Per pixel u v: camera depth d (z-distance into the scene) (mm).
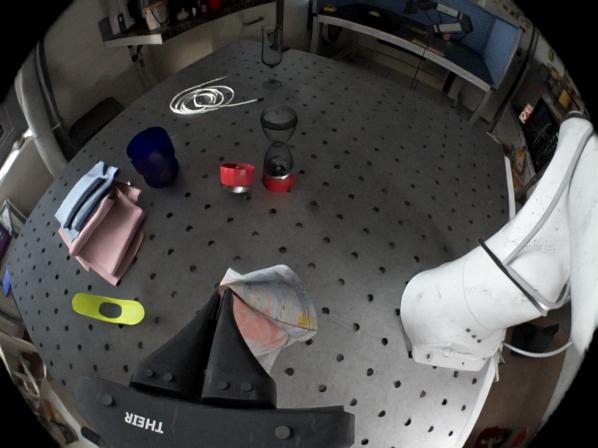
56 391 457
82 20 504
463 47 1368
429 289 305
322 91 614
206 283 363
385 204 447
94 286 341
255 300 178
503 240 180
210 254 386
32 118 557
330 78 656
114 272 346
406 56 2142
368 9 1277
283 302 201
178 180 451
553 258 134
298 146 503
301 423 72
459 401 278
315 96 602
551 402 614
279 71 663
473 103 1981
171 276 364
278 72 659
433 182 483
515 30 593
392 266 390
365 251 401
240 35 1034
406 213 440
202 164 471
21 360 600
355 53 2436
